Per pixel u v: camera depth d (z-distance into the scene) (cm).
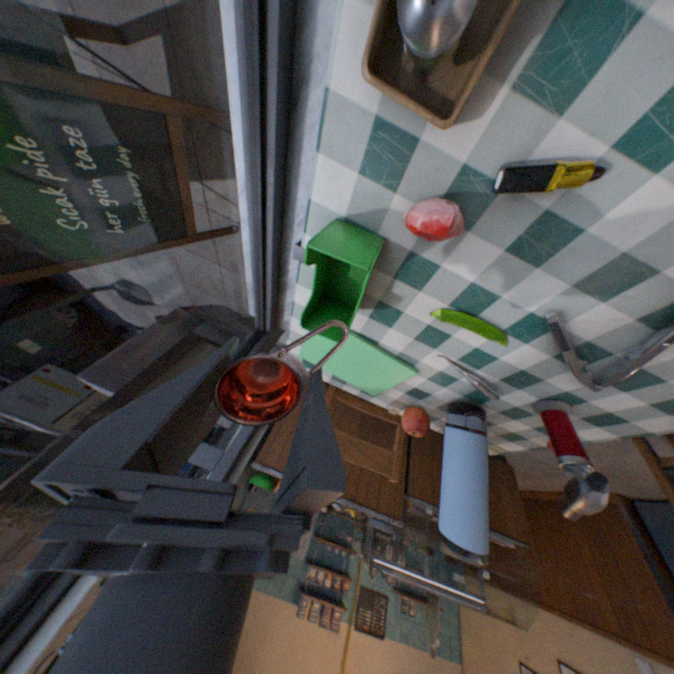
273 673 222.1
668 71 12.3
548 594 228.8
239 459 148.5
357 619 264.0
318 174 21.4
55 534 5.9
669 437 110.8
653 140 14.1
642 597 178.2
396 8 13.0
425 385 43.5
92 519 6.3
